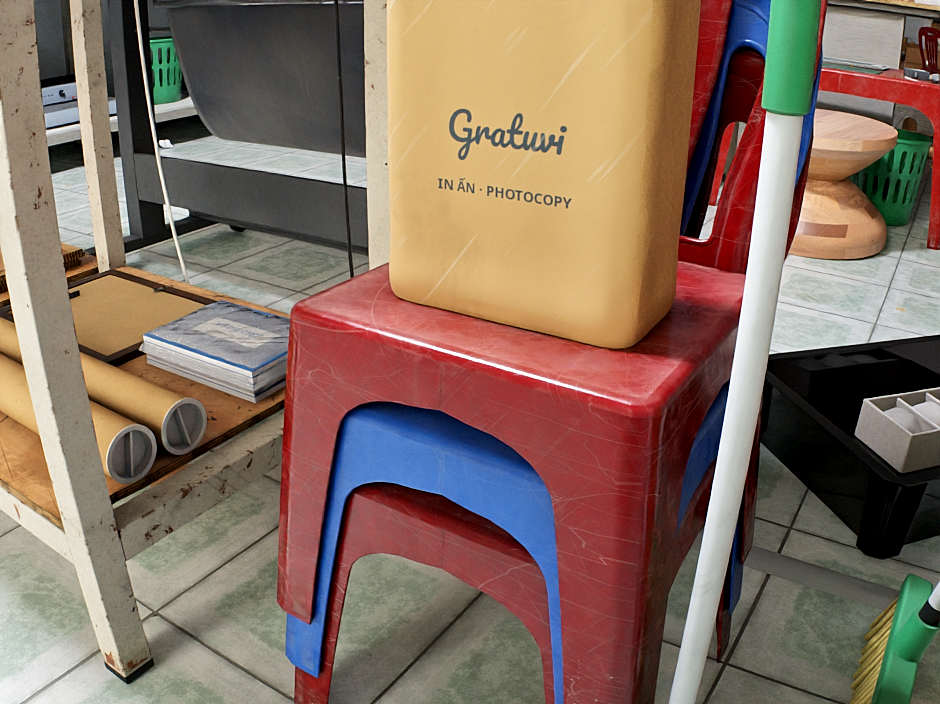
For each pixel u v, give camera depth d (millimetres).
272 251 2201
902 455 1214
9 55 571
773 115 392
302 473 686
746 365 445
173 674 848
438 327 616
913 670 725
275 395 1029
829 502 1154
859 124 2288
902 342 1395
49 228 644
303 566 719
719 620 853
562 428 539
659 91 522
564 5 519
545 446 550
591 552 552
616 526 537
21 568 988
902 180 2526
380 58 978
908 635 732
